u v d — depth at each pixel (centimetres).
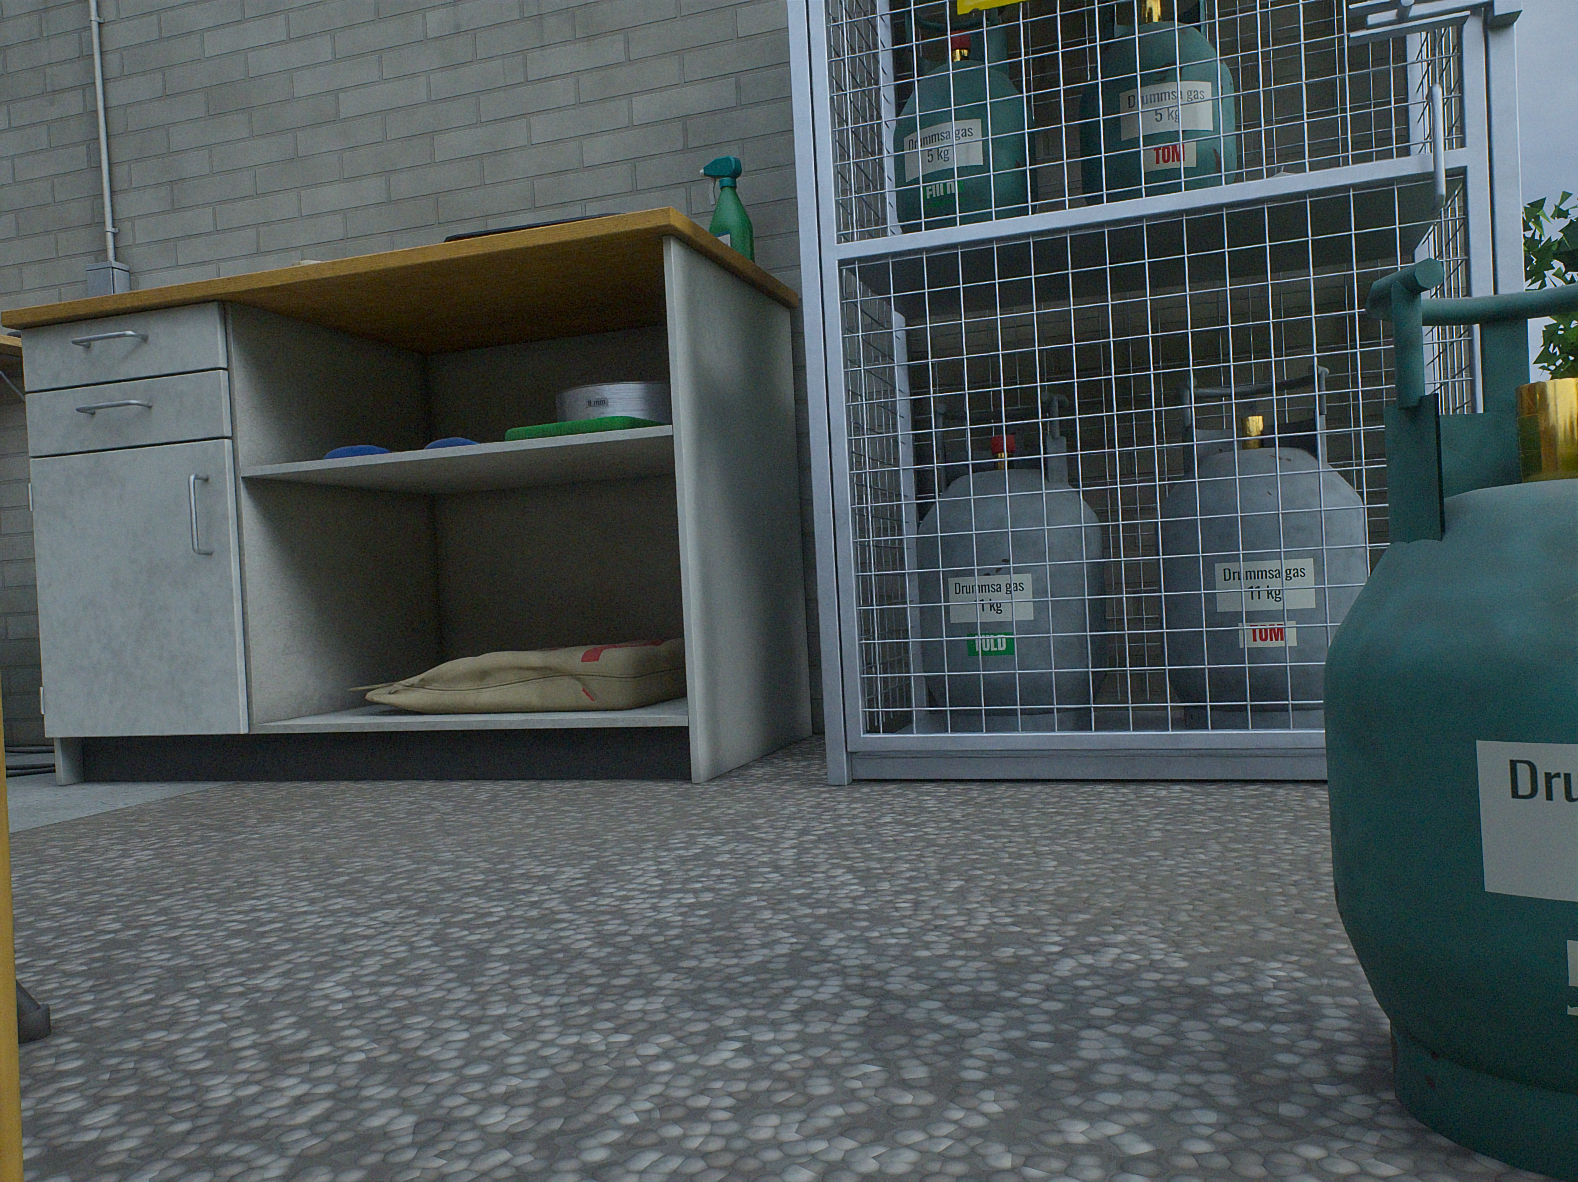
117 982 102.1
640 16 254.9
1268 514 162.2
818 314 180.1
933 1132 65.8
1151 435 224.3
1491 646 57.6
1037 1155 62.7
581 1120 69.7
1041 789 169.1
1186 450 189.5
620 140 257.0
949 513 193.4
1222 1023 79.4
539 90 262.8
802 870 128.0
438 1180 63.5
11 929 19.5
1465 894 58.4
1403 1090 66.3
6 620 314.4
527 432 202.5
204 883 138.3
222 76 289.1
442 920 115.7
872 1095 70.9
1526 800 56.3
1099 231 168.2
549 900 121.1
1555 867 55.8
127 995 98.4
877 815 156.2
